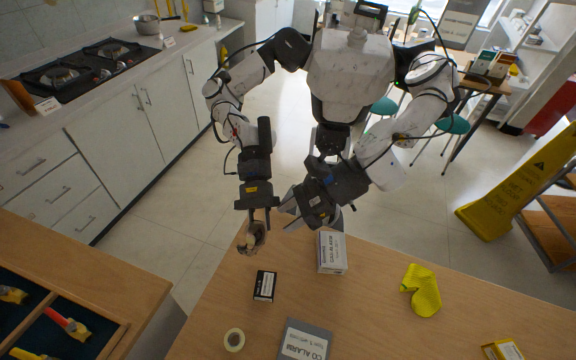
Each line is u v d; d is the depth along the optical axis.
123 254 1.668
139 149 1.726
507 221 1.889
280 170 2.260
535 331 0.769
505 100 2.845
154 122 1.780
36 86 1.351
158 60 1.649
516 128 2.779
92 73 1.472
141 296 0.688
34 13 1.457
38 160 1.178
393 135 0.516
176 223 1.844
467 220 1.979
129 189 1.750
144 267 1.622
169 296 0.742
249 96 3.027
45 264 0.727
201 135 2.492
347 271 0.854
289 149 2.452
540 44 2.361
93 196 1.504
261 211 0.990
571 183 1.701
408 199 2.135
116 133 1.522
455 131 2.044
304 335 0.683
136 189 1.811
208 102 0.846
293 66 0.840
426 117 0.562
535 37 2.377
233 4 2.917
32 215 1.224
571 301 1.655
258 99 2.996
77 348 0.601
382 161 0.523
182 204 1.956
